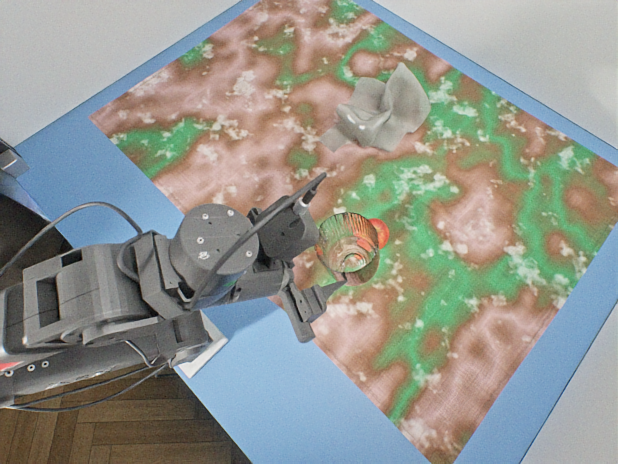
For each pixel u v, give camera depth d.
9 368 0.267
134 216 0.695
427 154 0.756
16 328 0.239
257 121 0.787
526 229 0.690
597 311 0.630
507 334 0.612
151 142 0.762
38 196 0.710
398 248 0.672
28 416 1.177
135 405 1.192
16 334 0.238
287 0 0.944
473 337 0.610
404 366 0.590
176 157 0.748
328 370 0.588
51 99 0.748
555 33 0.698
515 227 0.691
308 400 0.570
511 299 0.636
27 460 1.128
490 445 0.548
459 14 0.808
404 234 0.683
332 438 0.550
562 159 0.754
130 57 0.818
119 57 0.798
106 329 0.240
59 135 0.769
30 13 0.623
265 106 0.803
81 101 0.800
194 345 0.470
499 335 0.611
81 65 0.748
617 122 0.730
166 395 1.205
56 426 1.166
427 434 0.552
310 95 0.817
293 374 0.585
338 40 0.887
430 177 0.734
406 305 0.630
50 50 0.685
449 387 0.578
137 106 0.800
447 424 0.558
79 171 0.734
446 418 0.561
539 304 0.632
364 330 0.613
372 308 0.627
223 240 0.248
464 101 0.814
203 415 1.182
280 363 0.592
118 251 0.240
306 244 0.290
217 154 0.752
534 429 0.557
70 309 0.233
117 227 0.686
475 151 0.760
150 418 1.177
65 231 0.681
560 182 0.732
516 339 0.609
